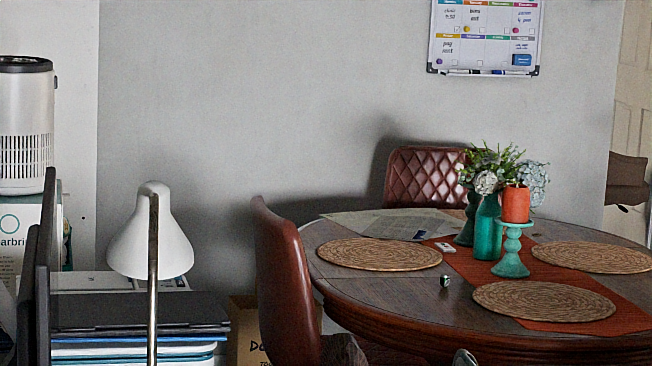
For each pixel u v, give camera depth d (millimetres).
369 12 4594
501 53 4727
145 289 2226
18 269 2518
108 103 4453
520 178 3586
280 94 4582
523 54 4742
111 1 4385
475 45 4699
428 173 4489
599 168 4920
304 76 4589
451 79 4714
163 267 1519
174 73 4483
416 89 4692
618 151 7106
